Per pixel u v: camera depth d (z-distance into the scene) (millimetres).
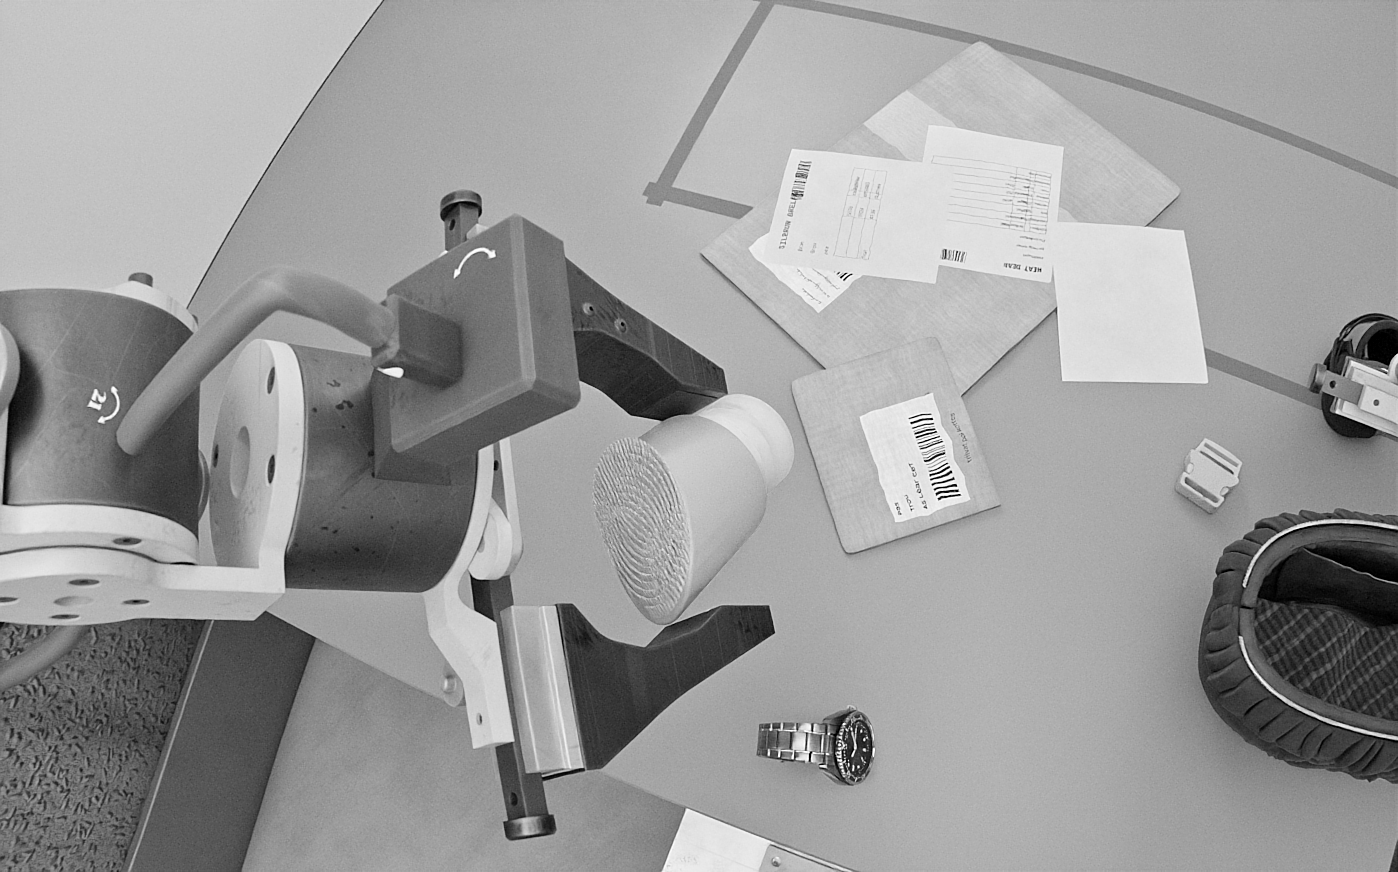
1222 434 653
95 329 154
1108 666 618
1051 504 649
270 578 187
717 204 730
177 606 180
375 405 199
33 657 204
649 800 1349
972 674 623
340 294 141
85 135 598
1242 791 589
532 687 235
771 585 648
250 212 780
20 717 898
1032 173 713
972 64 748
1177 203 705
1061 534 643
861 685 627
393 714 1406
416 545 215
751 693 630
